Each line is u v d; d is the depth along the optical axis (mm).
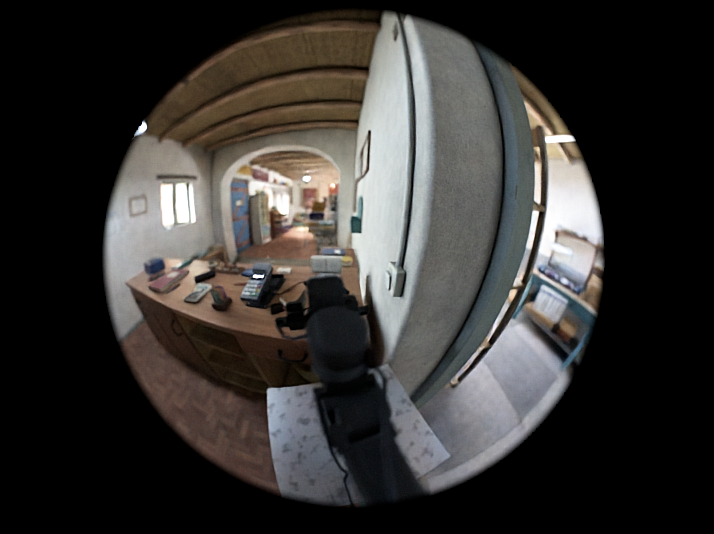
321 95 1247
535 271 1221
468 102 171
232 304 543
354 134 2330
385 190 561
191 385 536
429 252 297
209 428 300
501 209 263
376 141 699
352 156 2492
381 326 563
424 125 223
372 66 628
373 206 810
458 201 260
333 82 1003
